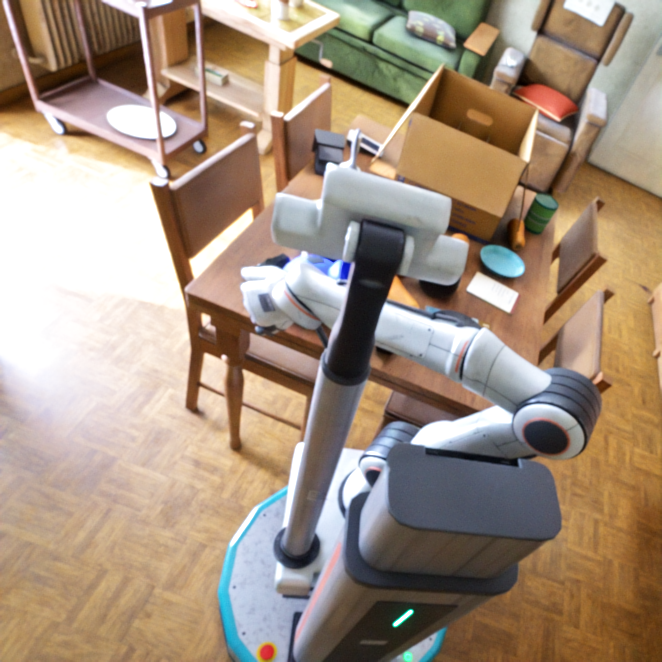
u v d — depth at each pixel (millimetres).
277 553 901
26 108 2404
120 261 2015
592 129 3135
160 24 2547
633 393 2547
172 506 1505
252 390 1844
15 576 1278
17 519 1356
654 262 3537
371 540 529
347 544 576
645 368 2714
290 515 783
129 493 1488
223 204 1250
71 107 2316
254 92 2840
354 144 1316
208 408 1742
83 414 1588
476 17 3694
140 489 1505
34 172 2164
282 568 896
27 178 2129
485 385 632
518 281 1481
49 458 1476
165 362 1798
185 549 1444
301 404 1874
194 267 2122
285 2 2317
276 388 1882
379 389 2037
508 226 1600
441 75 1587
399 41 3391
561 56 3361
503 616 1622
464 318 1281
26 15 2237
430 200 377
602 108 3187
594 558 1868
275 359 1394
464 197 1363
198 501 1539
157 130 2191
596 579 1816
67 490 1439
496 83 3075
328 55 3570
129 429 1607
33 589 1273
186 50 2798
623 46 3778
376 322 428
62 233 2008
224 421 1731
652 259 3556
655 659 1697
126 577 1354
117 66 2883
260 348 1398
